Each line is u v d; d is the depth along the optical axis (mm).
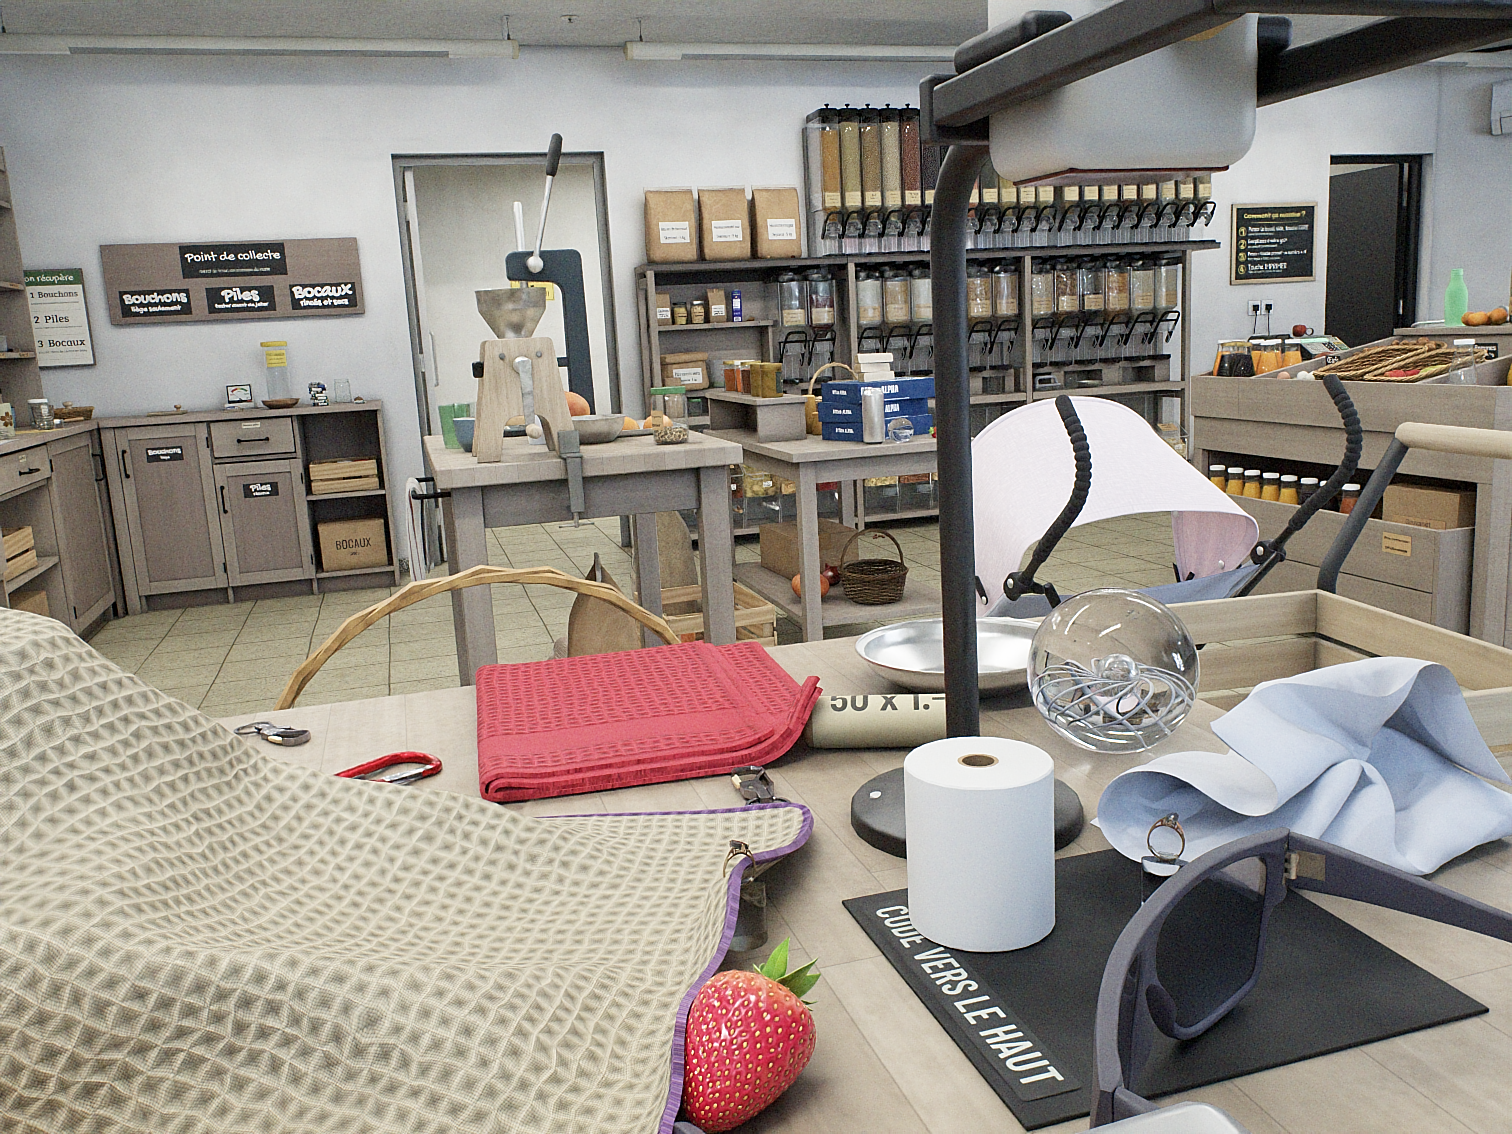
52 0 4847
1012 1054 344
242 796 452
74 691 411
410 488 2661
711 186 6221
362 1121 324
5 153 5453
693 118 6297
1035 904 401
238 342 5852
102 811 392
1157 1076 331
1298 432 4167
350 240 5882
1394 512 3814
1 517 4655
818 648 795
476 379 8611
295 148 5786
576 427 2615
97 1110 322
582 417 2737
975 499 1729
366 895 436
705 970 353
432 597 5578
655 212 6093
